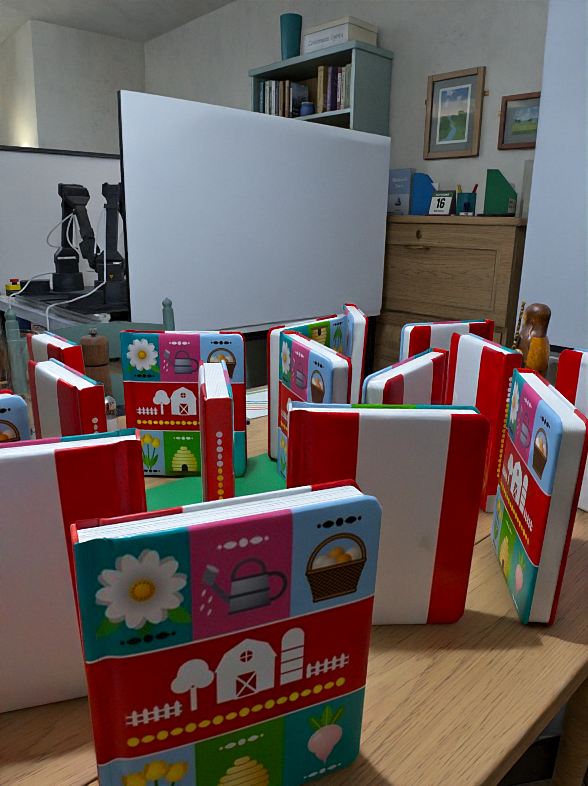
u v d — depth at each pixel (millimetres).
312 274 2108
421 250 2377
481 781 367
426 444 465
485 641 498
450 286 2305
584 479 726
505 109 2423
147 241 1641
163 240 1674
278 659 321
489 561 621
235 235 1841
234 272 1871
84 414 507
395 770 374
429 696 437
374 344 2467
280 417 798
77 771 366
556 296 1732
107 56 4309
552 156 1662
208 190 1737
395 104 2854
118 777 304
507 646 491
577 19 1535
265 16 3419
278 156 1885
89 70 4247
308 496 324
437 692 441
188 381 772
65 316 2080
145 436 795
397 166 2915
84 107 4289
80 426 517
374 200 2245
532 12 2274
